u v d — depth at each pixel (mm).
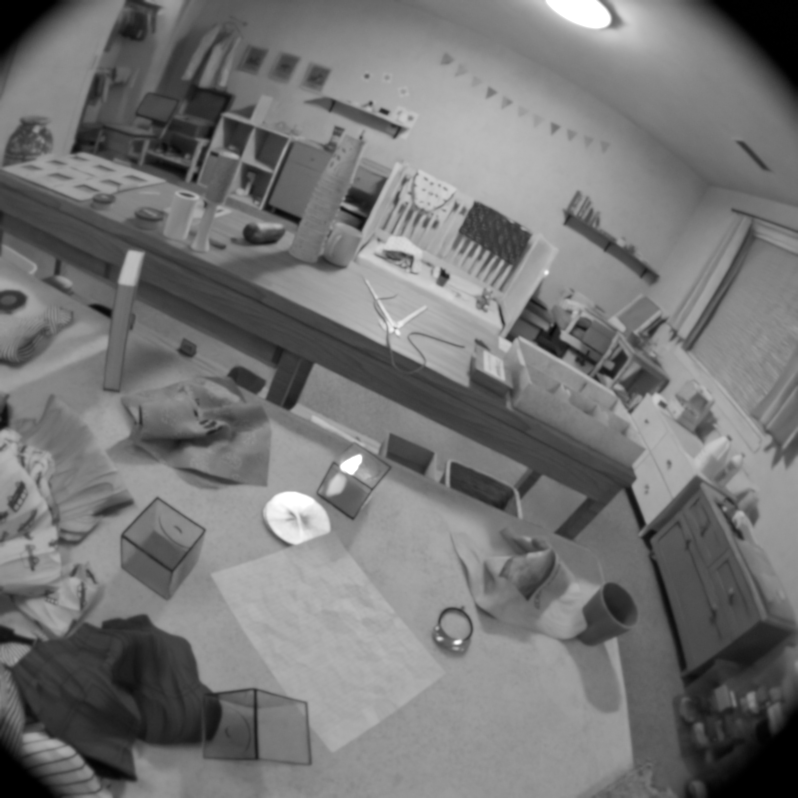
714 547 1677
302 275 1036
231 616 512
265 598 556
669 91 2093
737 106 1589
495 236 3979
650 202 3657
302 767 385
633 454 989
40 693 262
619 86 2616
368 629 584
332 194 1025
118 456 614
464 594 710
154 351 840
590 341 3700
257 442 736
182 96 3727
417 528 792
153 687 361
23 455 484
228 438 751
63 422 555
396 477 879
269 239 1100
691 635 1529
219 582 542
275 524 655
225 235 1042
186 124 3446
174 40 3190
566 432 984
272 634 517
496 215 3875
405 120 3600
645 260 3867
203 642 465
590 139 3476
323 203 1036
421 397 977
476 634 650
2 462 389
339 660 527
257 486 707
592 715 577
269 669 476
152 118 3254
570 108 3373
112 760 262
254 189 4179
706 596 1572
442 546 782
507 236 3951
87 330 786
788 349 2054
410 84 3507
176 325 1953
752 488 1948
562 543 936
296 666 495
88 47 2272
